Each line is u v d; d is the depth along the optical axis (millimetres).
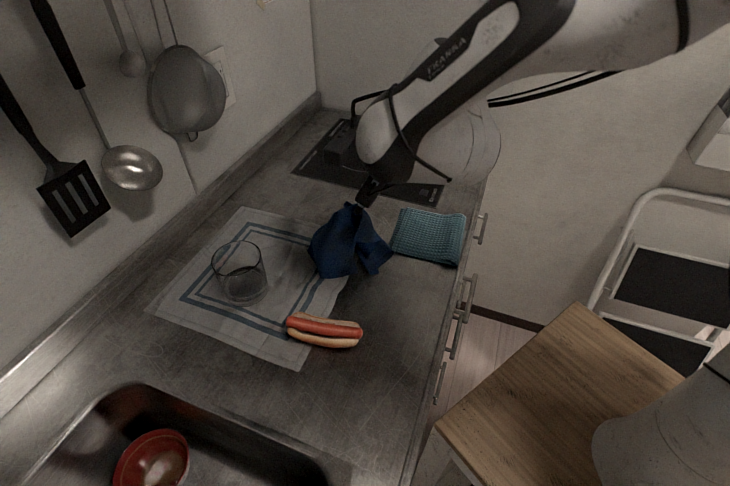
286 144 1097
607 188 1113
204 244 805
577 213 1201
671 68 874
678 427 427
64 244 583
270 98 999
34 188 523
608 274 1171
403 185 955
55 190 549
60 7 495
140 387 594
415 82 361
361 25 1052
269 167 1013
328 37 1107
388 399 574
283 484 643
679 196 1035
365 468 508
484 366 1522
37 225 539
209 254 782
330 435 537
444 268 764
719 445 387
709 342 1162
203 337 646
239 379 594
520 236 1338
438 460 650
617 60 287
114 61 581
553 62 290
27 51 474
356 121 605
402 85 377
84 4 521
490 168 456
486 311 1657
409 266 766
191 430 676
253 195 926
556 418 599
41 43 486
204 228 840
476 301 1650
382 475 502
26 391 571
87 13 528
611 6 256
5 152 480
